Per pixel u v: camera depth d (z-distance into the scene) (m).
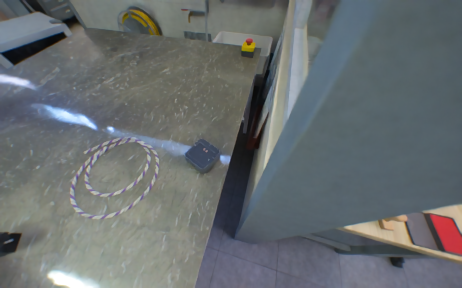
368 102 0.075
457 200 0.115
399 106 0.073
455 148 0.082
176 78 0.796
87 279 0.358
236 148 1.551
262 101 0.965
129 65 0.868
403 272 1.009
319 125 0.095
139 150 0.554
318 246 1.091
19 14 2.246
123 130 0.606
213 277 1.001
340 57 0.070
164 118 0.640
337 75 0.071
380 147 0.095
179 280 0.356
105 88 0.753
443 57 0.055
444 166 0.094
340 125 0.090
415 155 0.093
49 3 2.801
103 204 0.451
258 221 0.381
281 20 1.481
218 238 1.121
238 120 0.632
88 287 0.351
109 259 0.379
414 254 0.613
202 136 0.587
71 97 0.718
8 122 0.633
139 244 0.396
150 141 0.576
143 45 1.000
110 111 0.665
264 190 0.209
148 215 0.434
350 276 1.000
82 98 0.713
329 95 0.078
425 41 0.053
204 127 0.612
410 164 0.100
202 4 1.549
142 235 0.407
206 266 1.032
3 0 2.109
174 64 0.871
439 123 0.074
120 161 0.530
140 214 0.435
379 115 0.079
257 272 1.013
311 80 0.107
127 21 1.708
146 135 0.591
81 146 0.565
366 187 0.134
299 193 0.183
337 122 0.089
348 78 0.069
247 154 1.511
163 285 0.352
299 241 1.108
